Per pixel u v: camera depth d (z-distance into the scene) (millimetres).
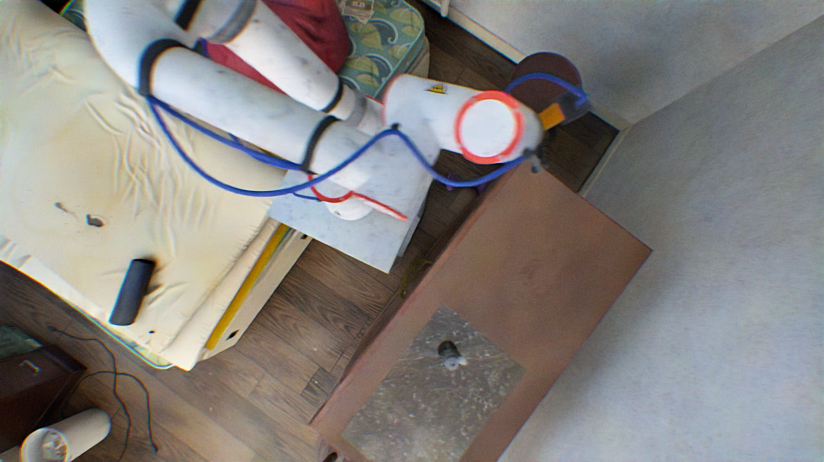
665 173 1241
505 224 834
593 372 934
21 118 1315
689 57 1350
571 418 901
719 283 752
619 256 828
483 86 1968
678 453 611
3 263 1906
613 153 1839
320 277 1896
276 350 1869
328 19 1189
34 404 1678
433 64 1978
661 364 756
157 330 1227
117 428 1843
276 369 1862
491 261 828
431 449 797
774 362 565
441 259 829
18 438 1727
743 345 625
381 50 1443
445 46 1985
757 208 785
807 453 464
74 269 1239
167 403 1852
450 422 801
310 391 1854
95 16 395
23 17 1314
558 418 946
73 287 1237
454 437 799
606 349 944
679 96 1529
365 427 801
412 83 422
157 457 1833
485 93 366
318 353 1868
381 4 1459
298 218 938
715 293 745
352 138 411
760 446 514
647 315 885
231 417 1846
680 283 852
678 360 725
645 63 1488
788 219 700
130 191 1258
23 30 1313
